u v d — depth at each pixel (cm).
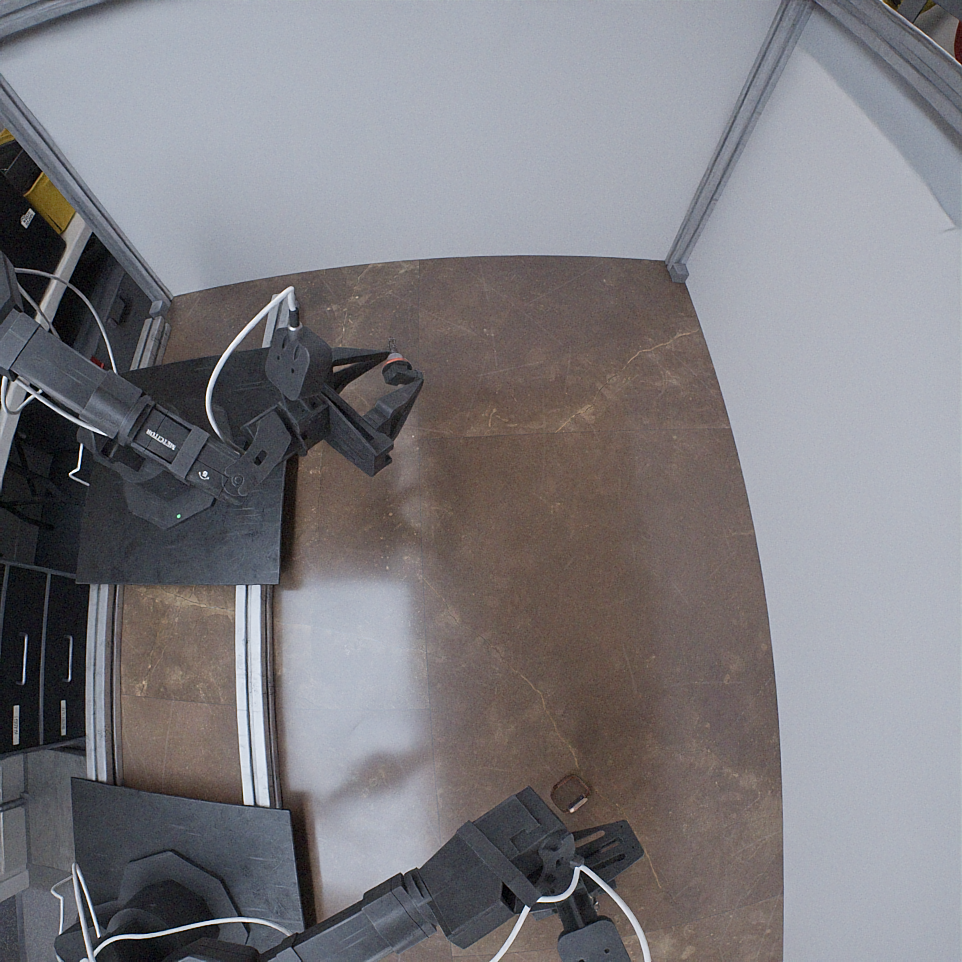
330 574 61.9
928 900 26.5
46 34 29.0
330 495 65.3
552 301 76.7
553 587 62.2
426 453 67.5
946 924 24.1
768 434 60.1
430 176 61.5
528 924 47.6
